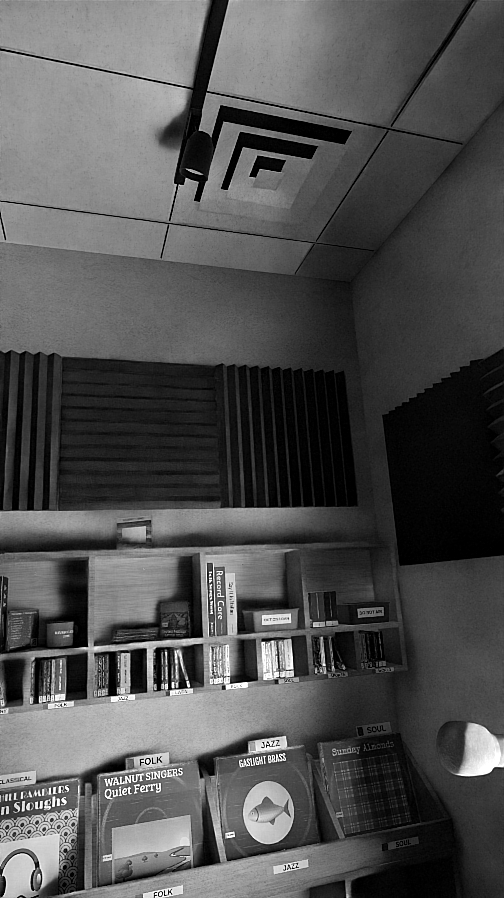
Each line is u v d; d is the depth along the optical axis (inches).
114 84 61.50
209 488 85.28
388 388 90.91
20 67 58.94
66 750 73.06
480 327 69.86
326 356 99.25
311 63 60.34
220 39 57.16
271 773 73.86
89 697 69.36
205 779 72.85
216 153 72.16
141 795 68.92
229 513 87.15
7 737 71.57
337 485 92.63
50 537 78.91
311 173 78.46
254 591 85.00
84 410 82.84
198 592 78.28
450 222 76.01
